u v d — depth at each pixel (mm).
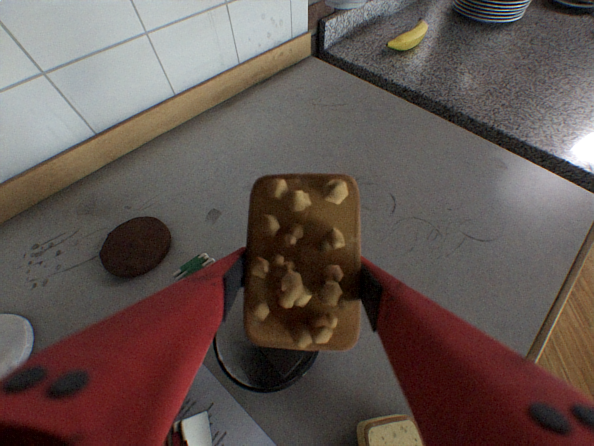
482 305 296
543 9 722
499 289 305
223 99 522
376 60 593
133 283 325
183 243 354
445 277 315
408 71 564
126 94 406
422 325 60
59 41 316
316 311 108
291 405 253
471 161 416
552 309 291
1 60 292
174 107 462
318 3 559
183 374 57
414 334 62
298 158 432
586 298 1145
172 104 456
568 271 313
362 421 231
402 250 336
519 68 559
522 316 288
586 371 997
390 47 594
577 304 1133
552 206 365
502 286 307
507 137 451
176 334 54
